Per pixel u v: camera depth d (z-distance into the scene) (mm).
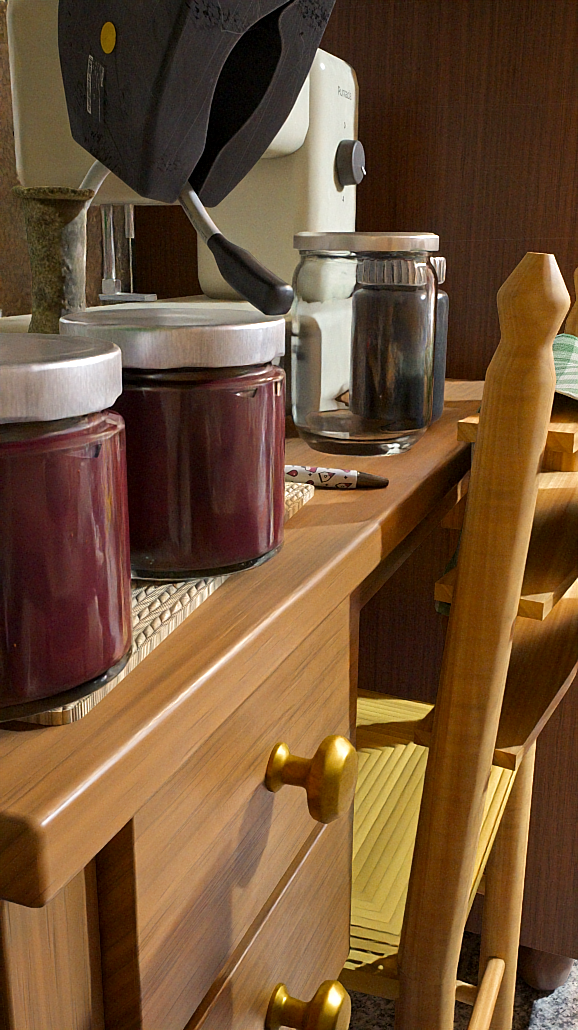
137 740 258
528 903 1109
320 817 373
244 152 389
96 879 292
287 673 394
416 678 1089
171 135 364
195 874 331
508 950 925
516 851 895
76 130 404
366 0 927
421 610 1066
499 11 886
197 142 373
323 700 442
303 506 476
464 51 906
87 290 1040
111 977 304
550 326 455
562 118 890
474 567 492
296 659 402
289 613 354
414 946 563
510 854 896
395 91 938
